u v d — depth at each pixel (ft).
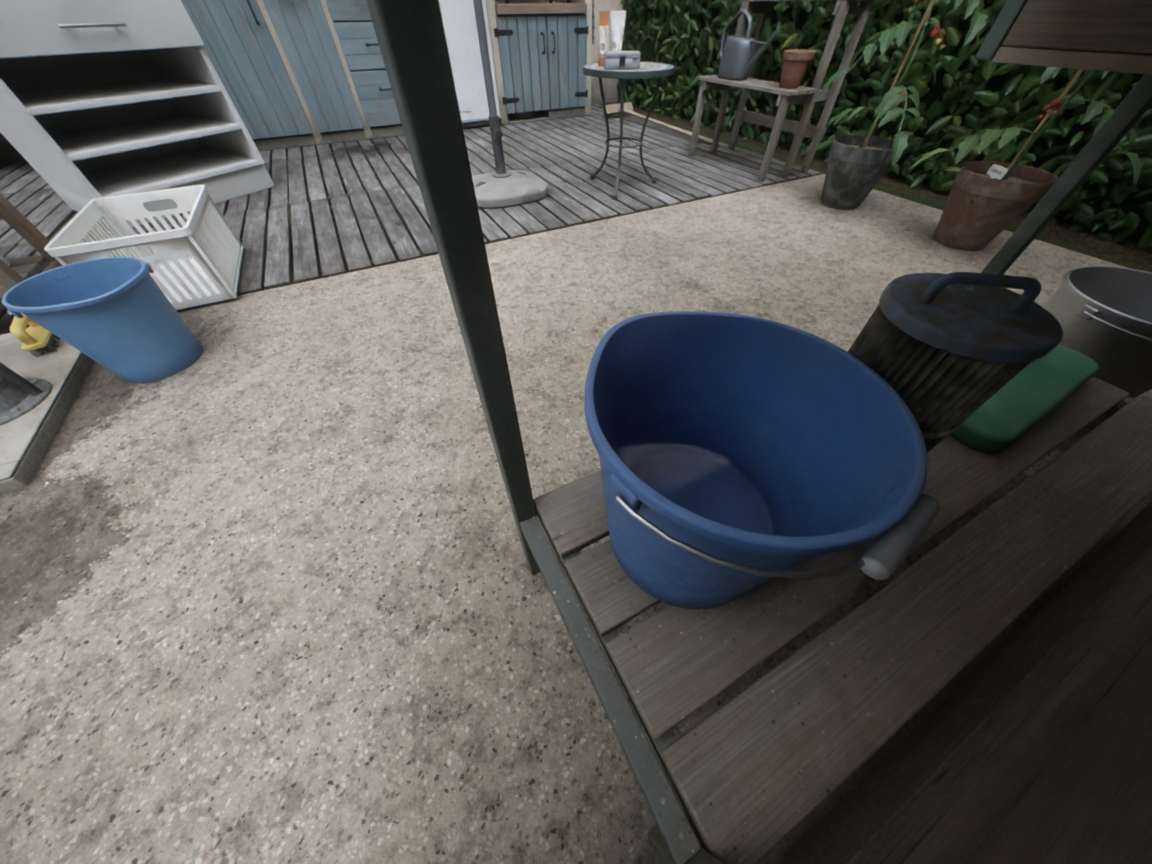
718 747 1.198
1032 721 1.290
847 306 4.333
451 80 0.647
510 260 5.149
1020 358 0.967
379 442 3.015
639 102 12.997
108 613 2.173
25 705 1.889
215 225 4.665
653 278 4.794
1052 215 2.323
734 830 1.077
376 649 2.046
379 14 0.564
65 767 1.734
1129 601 1.590
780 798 1.120
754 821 1.089
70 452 2.961
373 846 1.567
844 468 1.193
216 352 3.809
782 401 1.406
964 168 4.922
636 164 8.141
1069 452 1.974
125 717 1.855
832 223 5.962
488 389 1.149
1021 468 1.907
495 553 2.401
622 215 6.259
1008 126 6.009
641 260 5.132
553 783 1.691
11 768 1.732
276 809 1.640
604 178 7.486
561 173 7.719
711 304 4.374
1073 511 1.746
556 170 7.860
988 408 2.032
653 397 1.529
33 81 5.724
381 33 0.587
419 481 2.766
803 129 6.933
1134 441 2.021
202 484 2.757
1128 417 2.138
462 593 2.239
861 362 1.148
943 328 1.007
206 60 5.877
